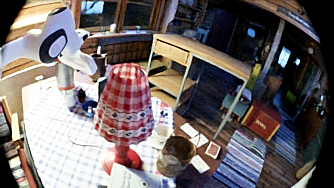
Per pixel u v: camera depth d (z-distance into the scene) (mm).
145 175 504
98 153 563
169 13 1984
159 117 845
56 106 699
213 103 2599
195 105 2414
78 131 621
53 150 491
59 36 317
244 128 2186
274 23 3564
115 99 323
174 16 1952
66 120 648
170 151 667
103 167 507
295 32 2904
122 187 402
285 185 1266
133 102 334
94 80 977
